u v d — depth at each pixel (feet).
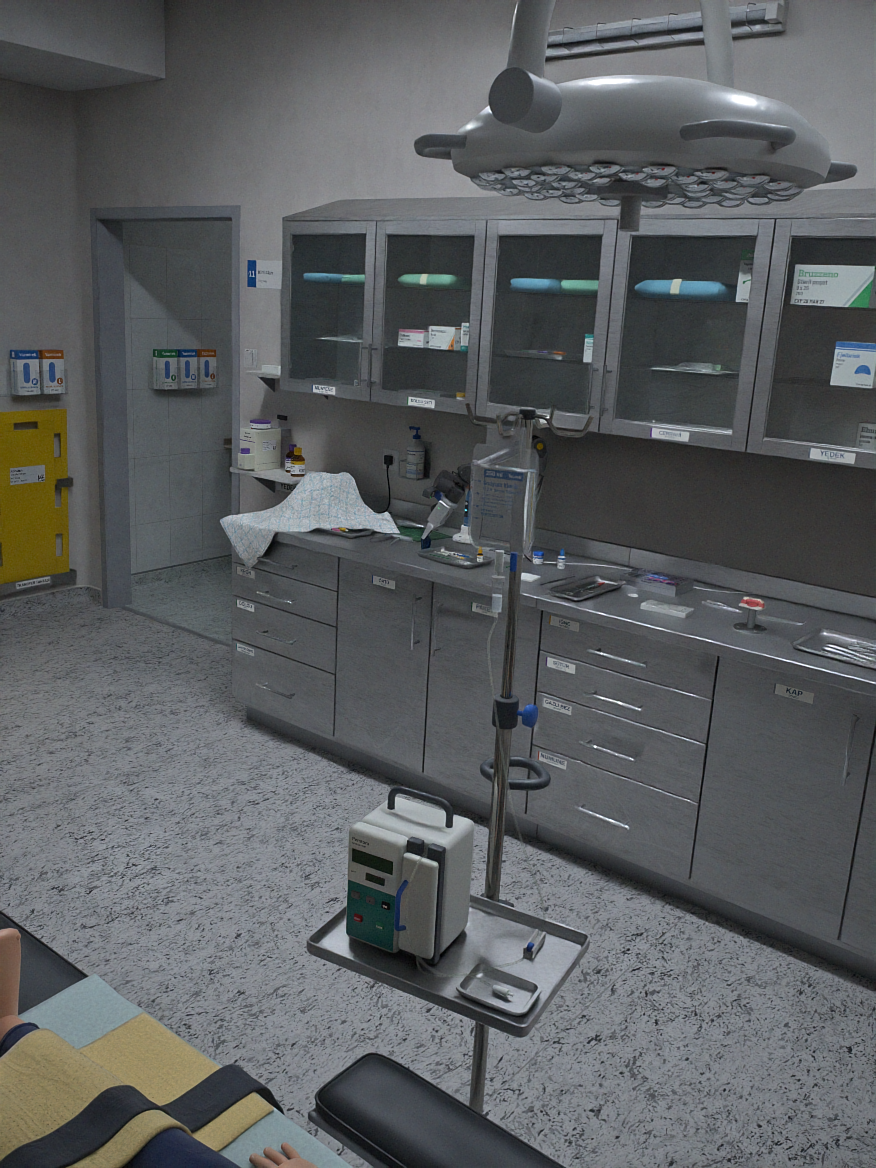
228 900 10.393
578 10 11.588
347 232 12.836
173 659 16.998
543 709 11.171
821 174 3.577
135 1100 3.948
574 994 9.250
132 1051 4.560
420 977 4.909
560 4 11.710
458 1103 4.425
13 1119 3.856
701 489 11.650
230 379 21.511
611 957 9.805
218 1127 4.171
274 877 10.843
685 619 10.316
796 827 9.592
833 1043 8.799
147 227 19.273
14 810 11.924
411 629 11.976
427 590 11.912
